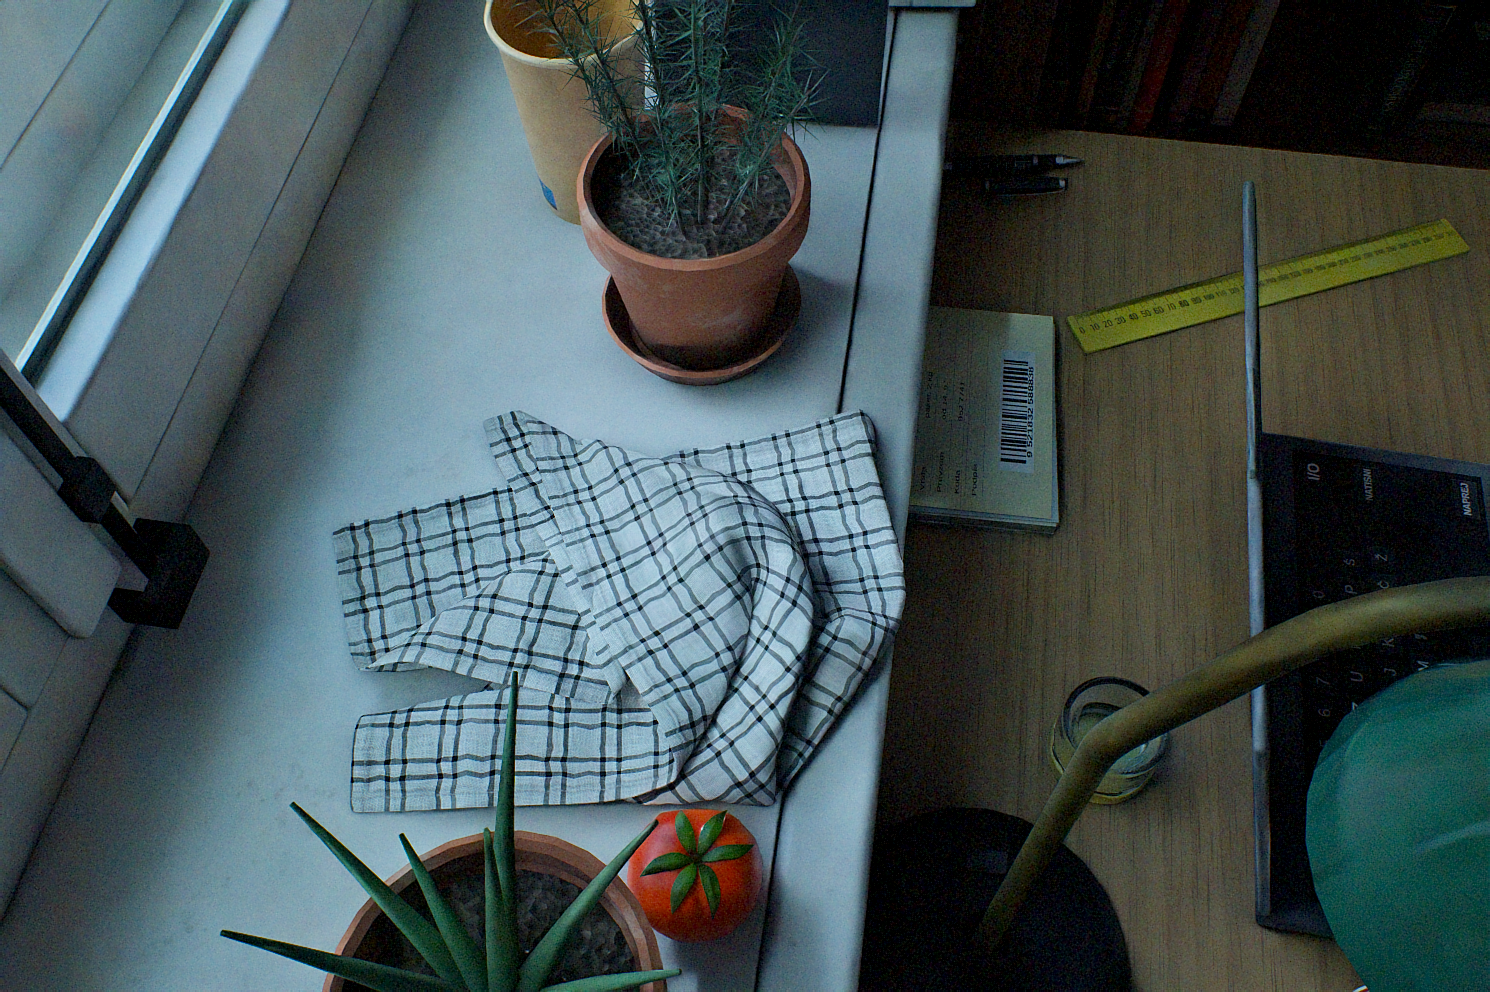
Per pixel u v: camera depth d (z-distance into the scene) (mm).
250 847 590
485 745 600
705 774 587
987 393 873
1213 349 909
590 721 615
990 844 698
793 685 598
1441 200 983
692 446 706
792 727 613
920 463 844
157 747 617
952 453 848
